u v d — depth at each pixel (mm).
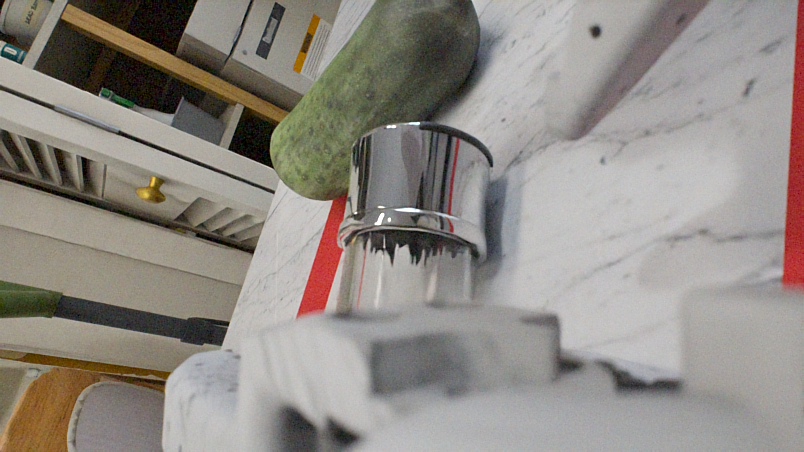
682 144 108
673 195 105
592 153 129
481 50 198
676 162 107
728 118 101
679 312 96
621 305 106
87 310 527
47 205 674
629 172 117
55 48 976
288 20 1084
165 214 740
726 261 92
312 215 303
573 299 118
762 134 94
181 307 784
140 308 749
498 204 154
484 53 195
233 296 835
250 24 1031
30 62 888
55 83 466
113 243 718
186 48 1013
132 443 1029
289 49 1082
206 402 54
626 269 109
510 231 145
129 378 2178
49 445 913
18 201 655
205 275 794
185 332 585
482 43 199
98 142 486
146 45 1006
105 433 1006
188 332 584
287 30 1081
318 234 282
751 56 102
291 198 357
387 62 176
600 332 108
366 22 181
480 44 201
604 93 55
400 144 131
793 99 92
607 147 125
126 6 1507
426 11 167
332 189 239
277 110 1173
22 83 452
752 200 92
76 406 1017
